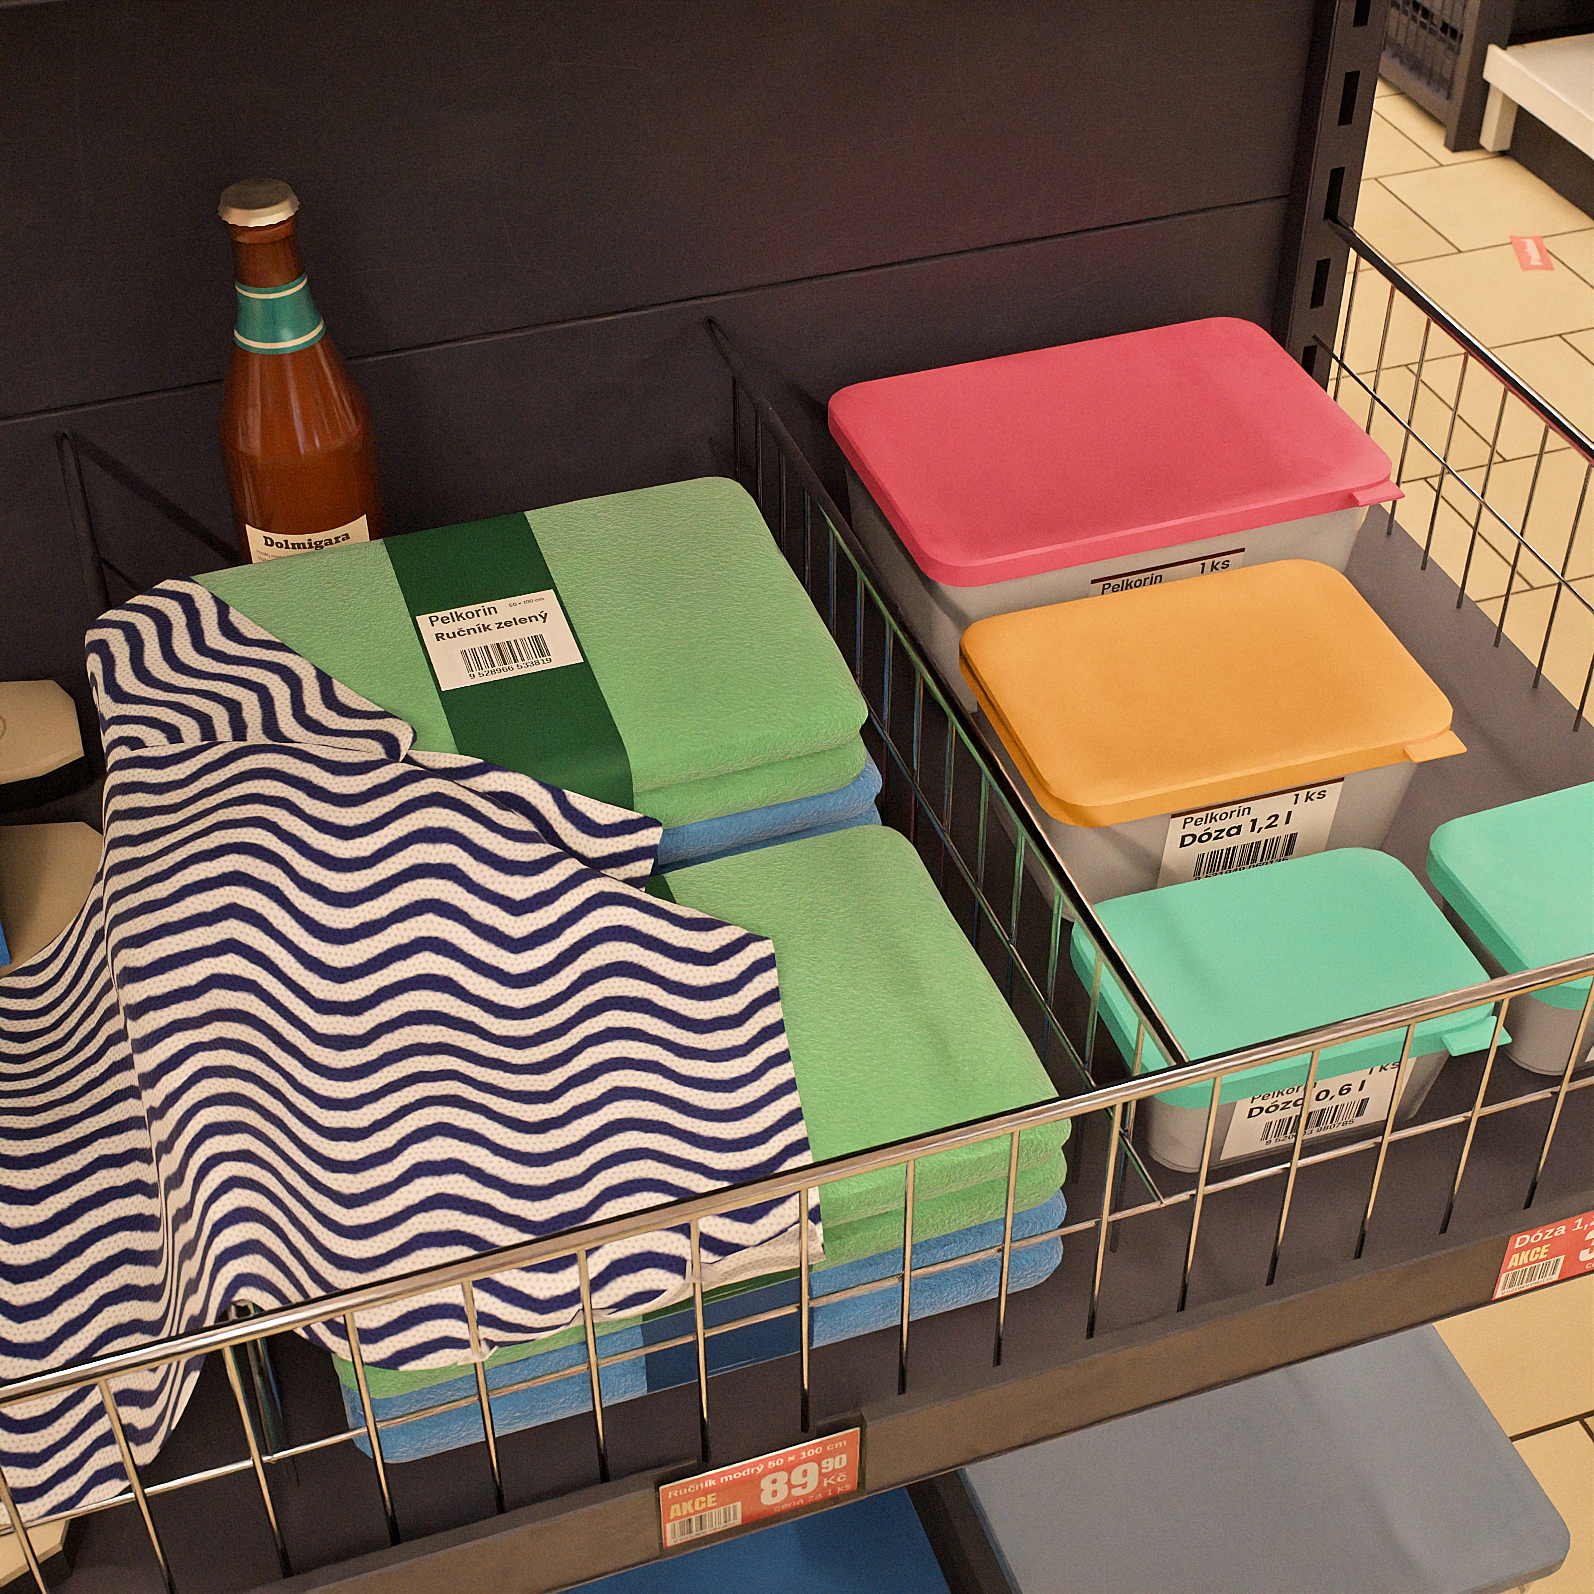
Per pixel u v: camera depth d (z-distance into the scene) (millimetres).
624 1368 802
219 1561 769
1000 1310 798
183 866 808
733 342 1137
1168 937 892
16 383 1030
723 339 1101
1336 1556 1239
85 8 941
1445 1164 893
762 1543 1339
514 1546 767
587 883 845
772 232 1107
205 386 1062
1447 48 3193
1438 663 1128
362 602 945
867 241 1127
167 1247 770
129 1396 767
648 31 1025
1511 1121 909
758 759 901
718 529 983
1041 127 1119
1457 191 3109
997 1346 811
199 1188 719
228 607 940
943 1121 796
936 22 1068
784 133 1077
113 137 977
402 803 844
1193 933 893
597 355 1117
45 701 1073
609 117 1044
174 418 1065
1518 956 882
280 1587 746
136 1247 807
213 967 788
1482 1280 866
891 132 1095
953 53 1080
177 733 879
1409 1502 1263
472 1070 806
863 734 1090
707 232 1096
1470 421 2678
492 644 925
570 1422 808
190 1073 750
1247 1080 837
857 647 1004
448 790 848
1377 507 1229
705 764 892
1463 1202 879
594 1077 806
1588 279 2927
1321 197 1180
